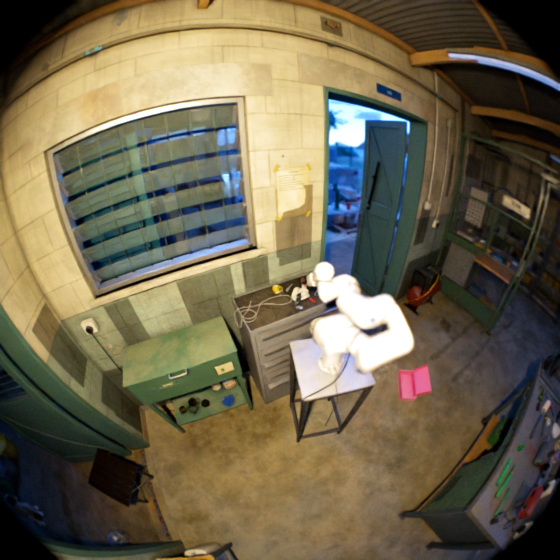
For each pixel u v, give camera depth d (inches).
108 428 38.33
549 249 65.62
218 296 52.04
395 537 23.59
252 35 21.70
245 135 36.10
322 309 51.10
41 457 29.34
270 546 27.58
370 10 16.59
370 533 27.37
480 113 49.42
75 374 33.02
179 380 42.52
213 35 19.36
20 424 19.50
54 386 25.30
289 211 48.18
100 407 37.29
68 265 30.53
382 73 34.56
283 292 54.91
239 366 48.73
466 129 59.21
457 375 64.96
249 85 28.80
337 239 165.37
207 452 52.58
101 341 42.29
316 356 41.64
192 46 19.64
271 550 26.37
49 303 30.73
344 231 175.53
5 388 45.17
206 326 50.92
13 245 19.28
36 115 11.49
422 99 43.05
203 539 27.74
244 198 44.42
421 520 25.57
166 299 45.89
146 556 11.32
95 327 38.61
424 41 22.67
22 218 19.96
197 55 21.35
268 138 36.88
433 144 55.73
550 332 61.83
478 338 77.05
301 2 16.38
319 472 47.03
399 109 42.79
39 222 23.00
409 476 39.97
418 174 62.29
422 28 16.60
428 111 46.45
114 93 19.12
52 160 19.96
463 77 32.71
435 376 67.28
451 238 89.16
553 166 41.89
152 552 13.87
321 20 21.60
